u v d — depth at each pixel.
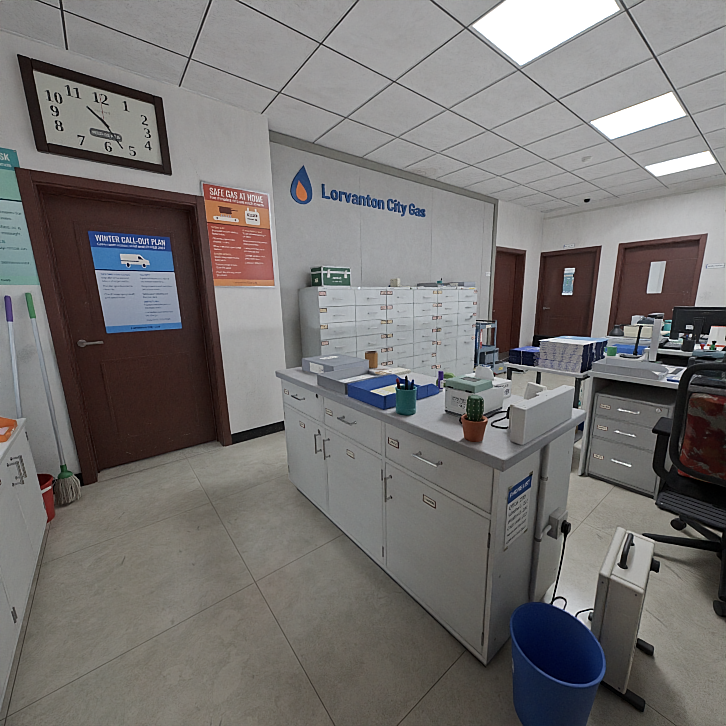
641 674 1.133
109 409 2.547
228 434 2.957
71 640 1.286
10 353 2.054
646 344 3.504
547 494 1.209
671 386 1.889
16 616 1.224
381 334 3.669
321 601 1.430
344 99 2.558
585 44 2.042
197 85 2.355
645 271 5.360
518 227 5.827
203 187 2.555
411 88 2.438
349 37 1.949
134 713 1.054
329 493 1.808
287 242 3.266
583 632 1.019
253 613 1.382
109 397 2.536
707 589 1.450
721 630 1.274
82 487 2.352
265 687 1.117
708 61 2.217
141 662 1.203
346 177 3.564
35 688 1.128
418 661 1.187
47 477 2.051
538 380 3.025
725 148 3.584
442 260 4.717
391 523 1.400
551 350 2.400
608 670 1.057
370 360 2.084
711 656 1.184
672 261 5.094
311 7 1.742
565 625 1.065
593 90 2.509
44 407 2.188
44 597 1.477
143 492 2.275
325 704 1.067
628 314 5.615
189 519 1.984
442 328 4.307
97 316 2.423
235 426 3.002
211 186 2.588
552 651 1.098
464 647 1.229
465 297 4.511
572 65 2.228
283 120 2.840
